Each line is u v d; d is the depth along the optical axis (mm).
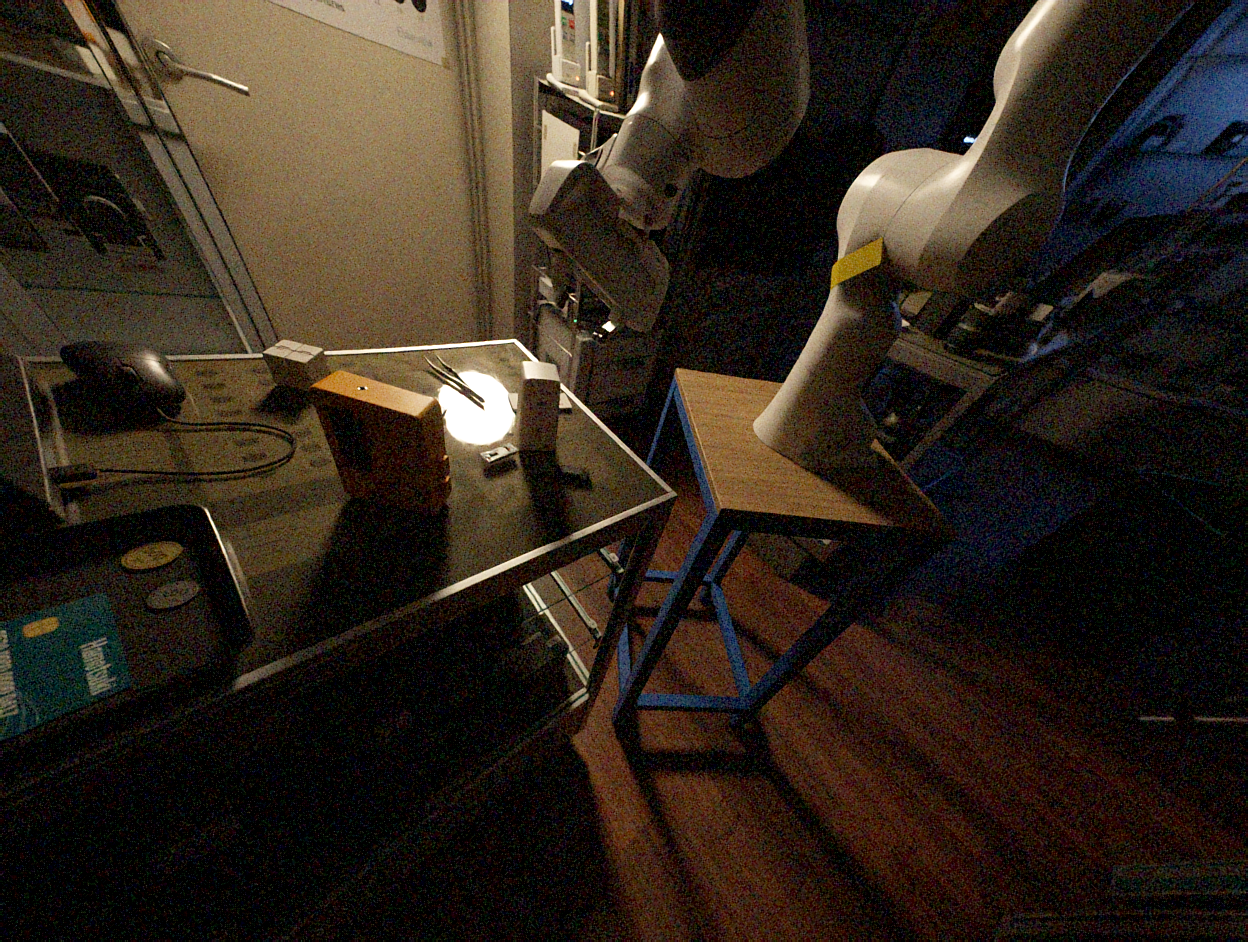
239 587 358
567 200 448
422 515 467
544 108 1485
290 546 415
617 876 1033
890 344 670
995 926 1159
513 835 1042
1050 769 1457
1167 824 1436
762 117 435
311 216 1526
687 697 1190
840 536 707
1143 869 1260
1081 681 1722
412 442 398
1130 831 1394
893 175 603
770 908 1062
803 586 1753
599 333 563
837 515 686
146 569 375
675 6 380
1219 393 2574
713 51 389
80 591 359
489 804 1005
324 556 413
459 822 935
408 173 1594
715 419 827
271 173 1435
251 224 1472
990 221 514
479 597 437
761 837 1141
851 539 714
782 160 1946
